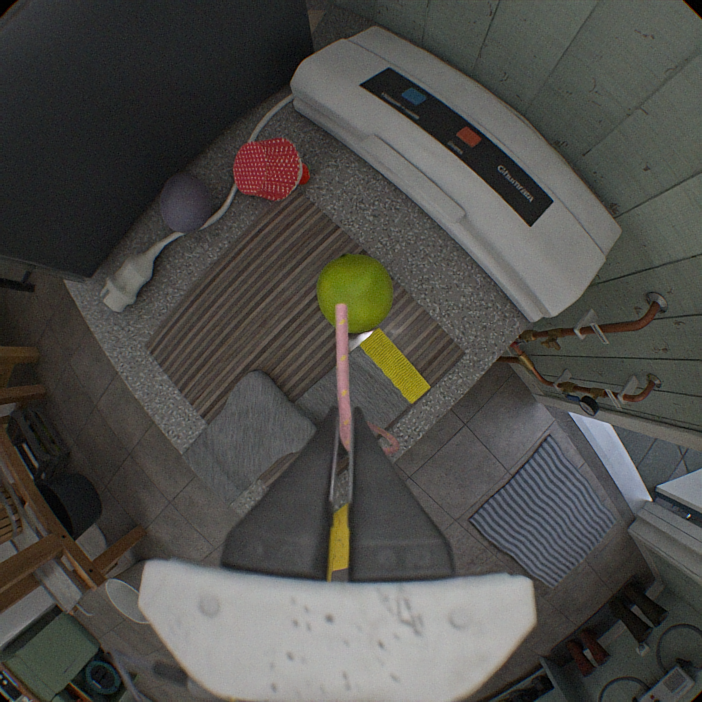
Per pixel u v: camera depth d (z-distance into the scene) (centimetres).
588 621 120.0
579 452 120.5
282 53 26.4
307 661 6.1
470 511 122.4
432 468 122.8
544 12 16.5
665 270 30.6
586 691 89.4
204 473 33.5
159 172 29.7
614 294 44.7
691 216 21.3
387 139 27.2
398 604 7.6
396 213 32.9
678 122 14.9
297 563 9.1
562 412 120.6
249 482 33.5
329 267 27.3
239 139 33.4
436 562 9.2
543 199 25.2
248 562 9.0
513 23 20.6
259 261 33.2
